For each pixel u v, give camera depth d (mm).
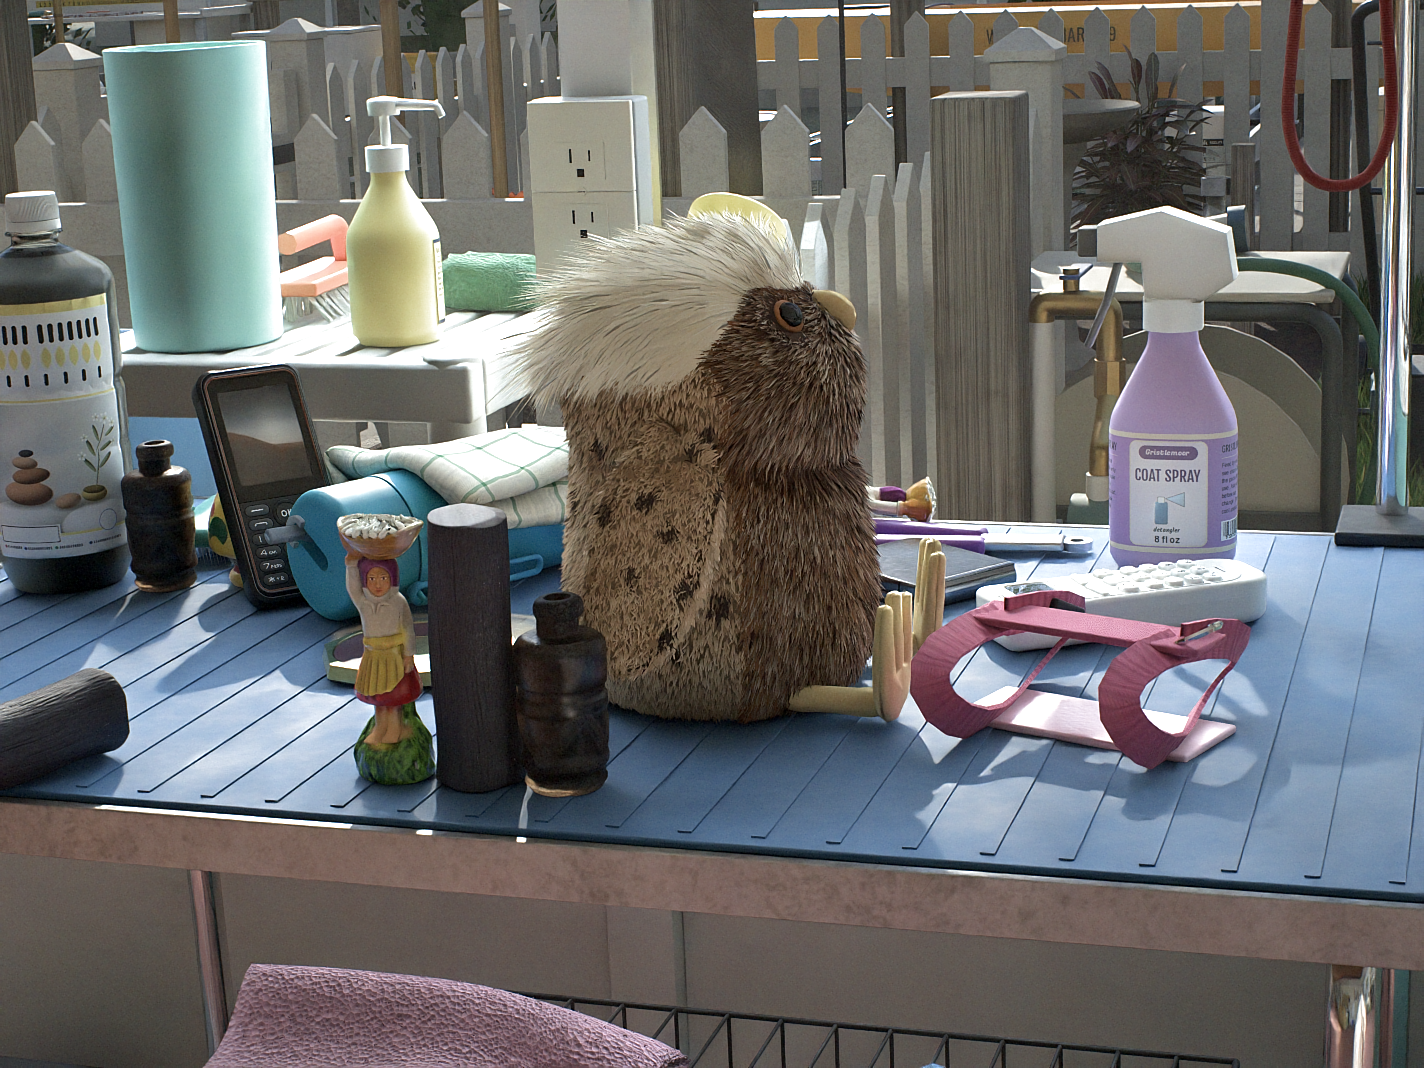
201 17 10545
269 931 1851
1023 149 2590
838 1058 1575
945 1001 1697
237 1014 1521
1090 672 1203
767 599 1118
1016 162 2555
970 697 1176
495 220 3812
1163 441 1354
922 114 7273
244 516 1382
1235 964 1628
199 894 1689
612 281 1131
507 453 1383
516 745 1078
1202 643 1076
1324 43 6884
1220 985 1635
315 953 1843
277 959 1855
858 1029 1565
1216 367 3214
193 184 1857
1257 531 1467
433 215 3841
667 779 1080
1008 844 988
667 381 1104
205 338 1893
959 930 966
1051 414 2636
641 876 1002
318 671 1262
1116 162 6937
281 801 1072
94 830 1078
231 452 1392
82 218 4029
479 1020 1484
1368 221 4933
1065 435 3007
